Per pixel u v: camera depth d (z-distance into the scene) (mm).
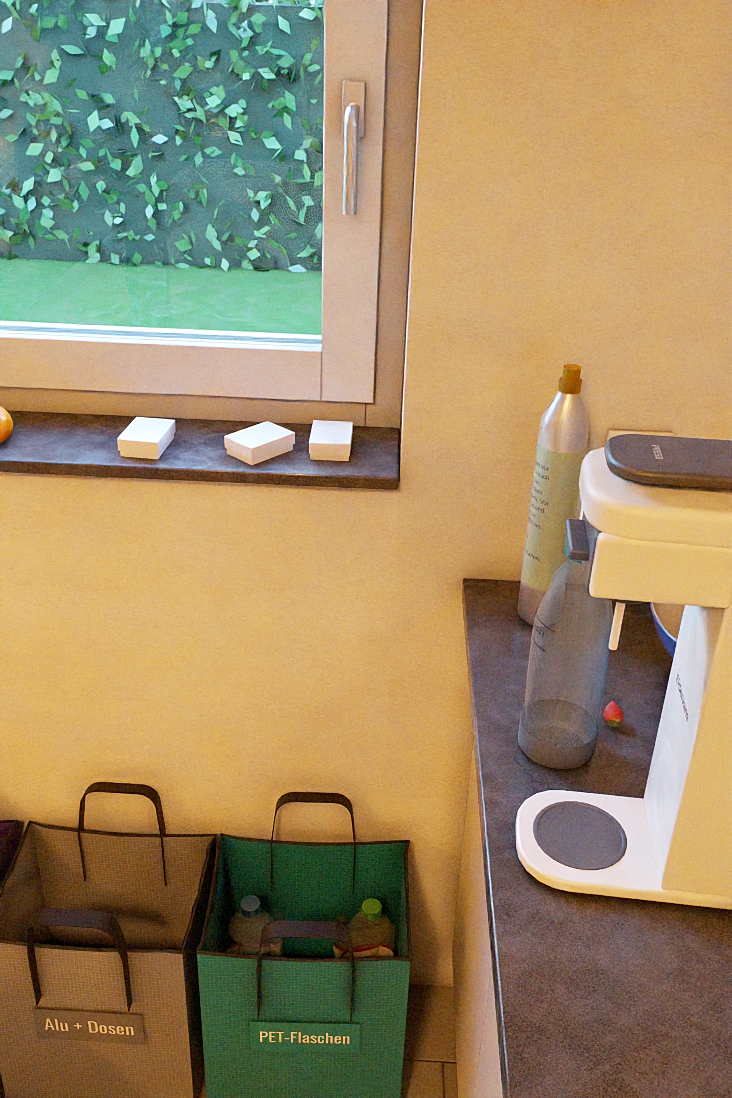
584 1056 850
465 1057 1563
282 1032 1601
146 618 1569
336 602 1541
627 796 1117
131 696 1643
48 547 1514
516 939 948
